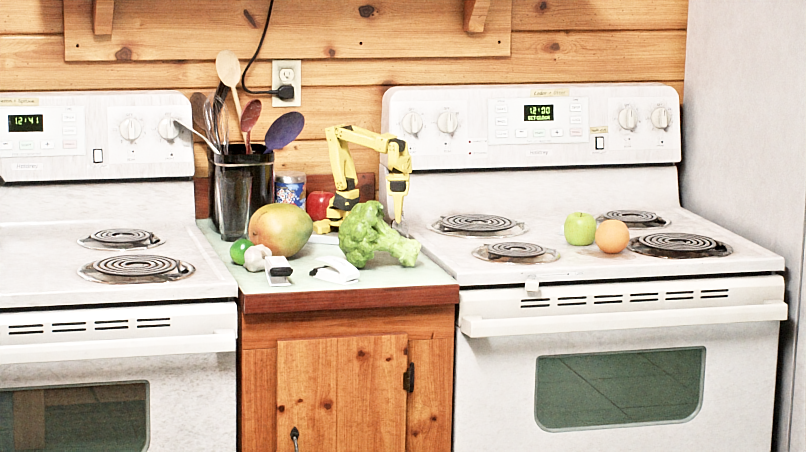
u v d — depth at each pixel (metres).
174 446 3.528
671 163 4.362
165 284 3.470
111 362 3.454
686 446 3.853
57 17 3.965
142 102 3.959
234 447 3.564
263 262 3.627
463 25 4.207
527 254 3.760
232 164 3.935
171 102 3.977
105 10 3.894
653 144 4.307
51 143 3.905
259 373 3.538
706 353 3.816
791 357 3.879
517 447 3.740
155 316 3.452
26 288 3.437
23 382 3.414
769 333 3.849
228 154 4.070
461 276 3.627
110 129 3.943
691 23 4.320
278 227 3.692
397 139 3.820
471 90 4.172
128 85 4.043
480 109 4.180
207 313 3.480
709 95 4.236
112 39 3.990
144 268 3.559
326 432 3.584
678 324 3.724
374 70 4.197
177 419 3.517
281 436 3.559
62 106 3.908
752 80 4.012
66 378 3.436
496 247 3.819
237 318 3.555
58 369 3.427
